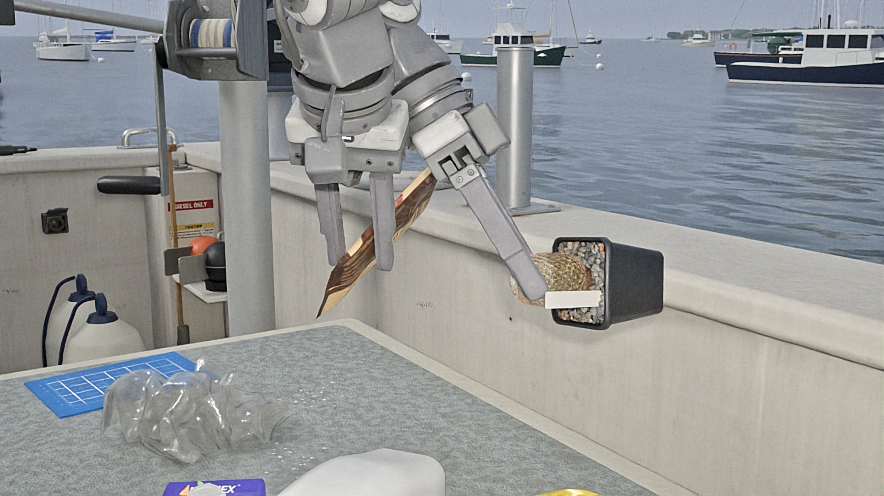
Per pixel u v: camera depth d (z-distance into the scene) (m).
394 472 0.570
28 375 1.035
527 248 0.692
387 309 1.446
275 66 1.902
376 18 0.571
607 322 0.645
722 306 0.817
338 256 0.700
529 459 0.810
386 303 1.447
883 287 0.802
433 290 1.315
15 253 2.064
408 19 0.651
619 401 0.993
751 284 0.813
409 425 0.888
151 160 2.169
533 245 1.050
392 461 0.595
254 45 1.264
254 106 1.352
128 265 2.210
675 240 1.026
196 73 1.302
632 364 0.969
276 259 1.845
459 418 0.906
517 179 1.227
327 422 0.895
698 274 0.853
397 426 0.885
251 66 1.253
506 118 1.214
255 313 1.409
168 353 1.106
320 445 0.840
